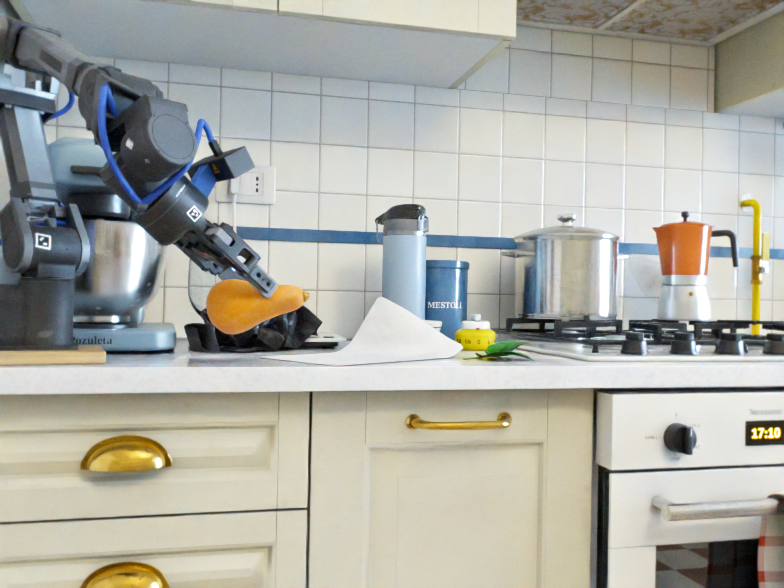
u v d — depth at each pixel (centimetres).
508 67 162.7
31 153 95.0
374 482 97.5
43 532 87.2
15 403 86.5
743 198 176.5
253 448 93.1
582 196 166.9
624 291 169.5
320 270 152.7
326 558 95.2
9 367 83.2
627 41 169.7
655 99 171.4
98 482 88.8
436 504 98.9
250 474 93.3
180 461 91.3
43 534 87.2
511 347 109.5
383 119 155.9
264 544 93.5
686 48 173.4
